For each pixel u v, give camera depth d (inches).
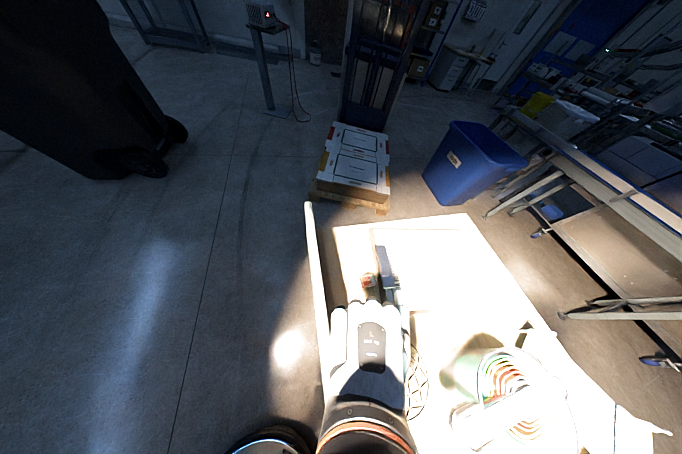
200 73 96.19
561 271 65.16
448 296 15.08
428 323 13.63
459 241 18.99
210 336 35.20
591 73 126.66
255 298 40.53
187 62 100.51
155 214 46.99
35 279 34.82
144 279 38.37
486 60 155.00
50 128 36.15
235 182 58.44
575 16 160.67
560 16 159.35
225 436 28.58
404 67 61.26
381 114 73.90
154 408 28.76
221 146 66.88
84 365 29.86
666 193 44.94
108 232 42.24
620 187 42.15
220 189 55.67
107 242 41.00
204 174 57.77
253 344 35.82
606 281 55.41
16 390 27.11
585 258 59.13
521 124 59.51
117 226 43.41
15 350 29.30
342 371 4.90
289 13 121.75
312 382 34.34
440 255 17.40
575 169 48.40
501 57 180.79
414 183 78.01
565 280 62.99
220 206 52.24
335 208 60.68
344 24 132.51
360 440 3.03
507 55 180.42
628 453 9.63
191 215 48.85
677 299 44.34
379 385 4.53
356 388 4.49
